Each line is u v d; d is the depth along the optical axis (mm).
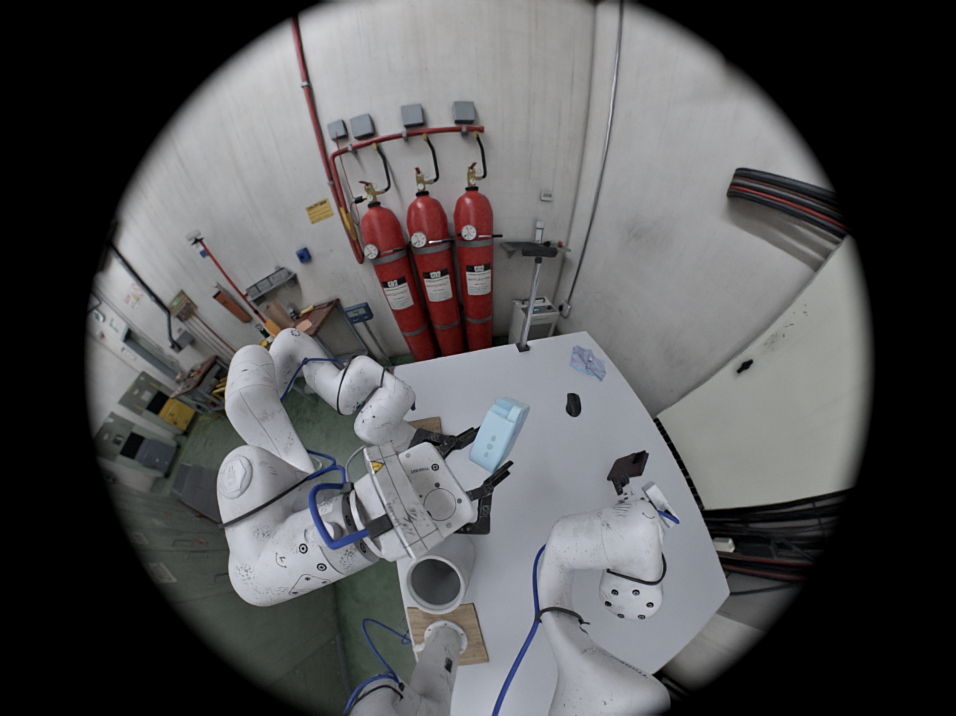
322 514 85
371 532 72
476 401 690
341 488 116
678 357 613
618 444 522
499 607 229
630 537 90
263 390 146
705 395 349
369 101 300
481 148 635
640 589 58
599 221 876
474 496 150
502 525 399
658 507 156
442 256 992
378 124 425
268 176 360
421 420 630
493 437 196
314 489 82
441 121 497
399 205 859
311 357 309
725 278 304
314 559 56
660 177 370
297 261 864
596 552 103
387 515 86
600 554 99
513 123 543
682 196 330
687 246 419
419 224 798
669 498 343
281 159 334
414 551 69
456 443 198
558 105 426
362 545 86
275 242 683
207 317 675
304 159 408
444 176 779
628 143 392
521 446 564
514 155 717
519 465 521
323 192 614
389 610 451
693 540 212
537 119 517
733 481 198
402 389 376
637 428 548
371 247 794
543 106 442
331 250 924
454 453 557
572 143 632
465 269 1117
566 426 597
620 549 89
